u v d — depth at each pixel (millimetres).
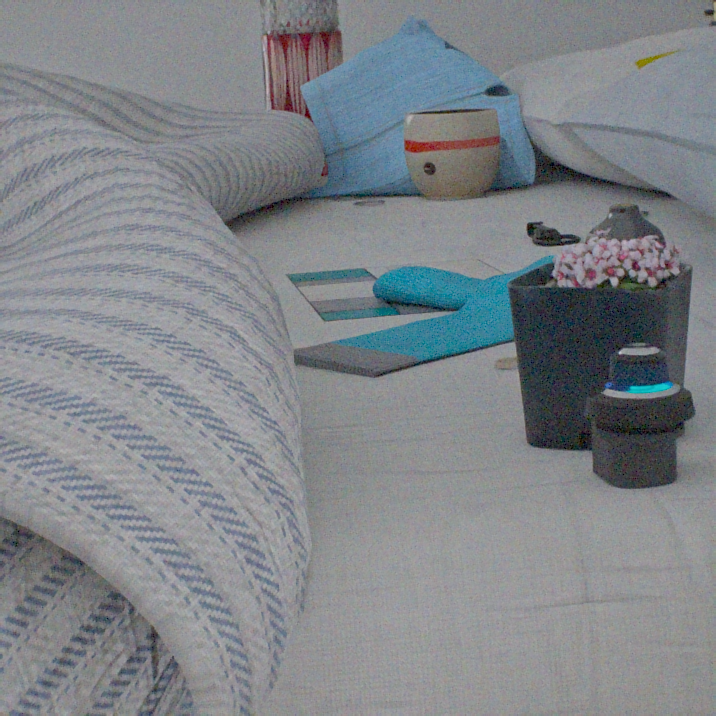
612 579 402
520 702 396
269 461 374
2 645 370
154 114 1308
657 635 398
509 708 396
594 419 436
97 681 367
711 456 472
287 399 406
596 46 2724
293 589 366
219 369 389
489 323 703
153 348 385
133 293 414
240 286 441
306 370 639
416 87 1495
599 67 1187
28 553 380
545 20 2712
